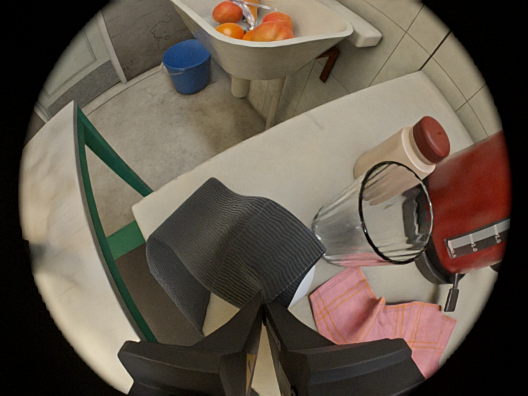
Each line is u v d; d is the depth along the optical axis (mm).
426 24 252
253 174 221
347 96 271
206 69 1099
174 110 1188
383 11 321
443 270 190
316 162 234
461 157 165
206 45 402
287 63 378
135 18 802
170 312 676
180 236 168
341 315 185
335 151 241
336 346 52
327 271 203
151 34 998
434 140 132
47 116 859
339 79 606
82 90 1003
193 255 146
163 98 1205
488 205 117
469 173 145
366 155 219
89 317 169
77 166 223
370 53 448
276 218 130
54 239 186
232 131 1189
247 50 296
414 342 166
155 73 1261
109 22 693
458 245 156
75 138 235
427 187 209
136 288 680
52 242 184
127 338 173
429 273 197
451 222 164
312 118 251
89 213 218
